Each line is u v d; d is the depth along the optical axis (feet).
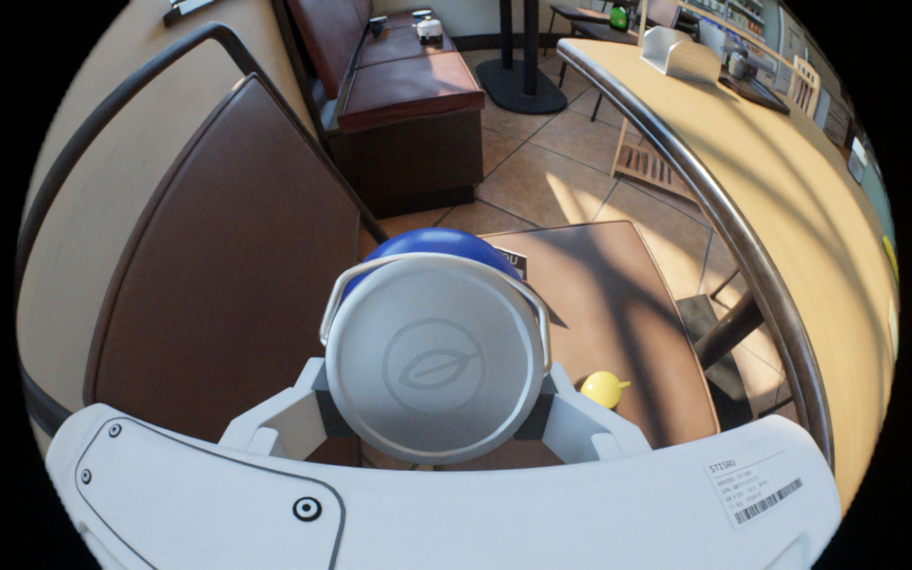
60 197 0.358
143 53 0.565
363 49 4.142
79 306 0.491
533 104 5.164
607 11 6.103
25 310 0.201
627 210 3.817
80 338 0.482
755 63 4.685
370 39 4.494
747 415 2.306
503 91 5.497
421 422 0.246
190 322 0.458
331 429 0.290
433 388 0.244
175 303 0.432
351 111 2.883
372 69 3.429
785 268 0.539
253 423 0.216
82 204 0.483
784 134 0.908
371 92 3.026
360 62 3.760
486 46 7.110
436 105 2.886
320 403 0.277
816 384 0.395
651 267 1.553
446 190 3.795
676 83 1.052
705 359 2.176
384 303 0.236
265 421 0.222
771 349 2.663
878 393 0.259
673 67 1.057
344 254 1.085
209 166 0.552
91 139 0.240
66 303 0.429
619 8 3.698
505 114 5.148
